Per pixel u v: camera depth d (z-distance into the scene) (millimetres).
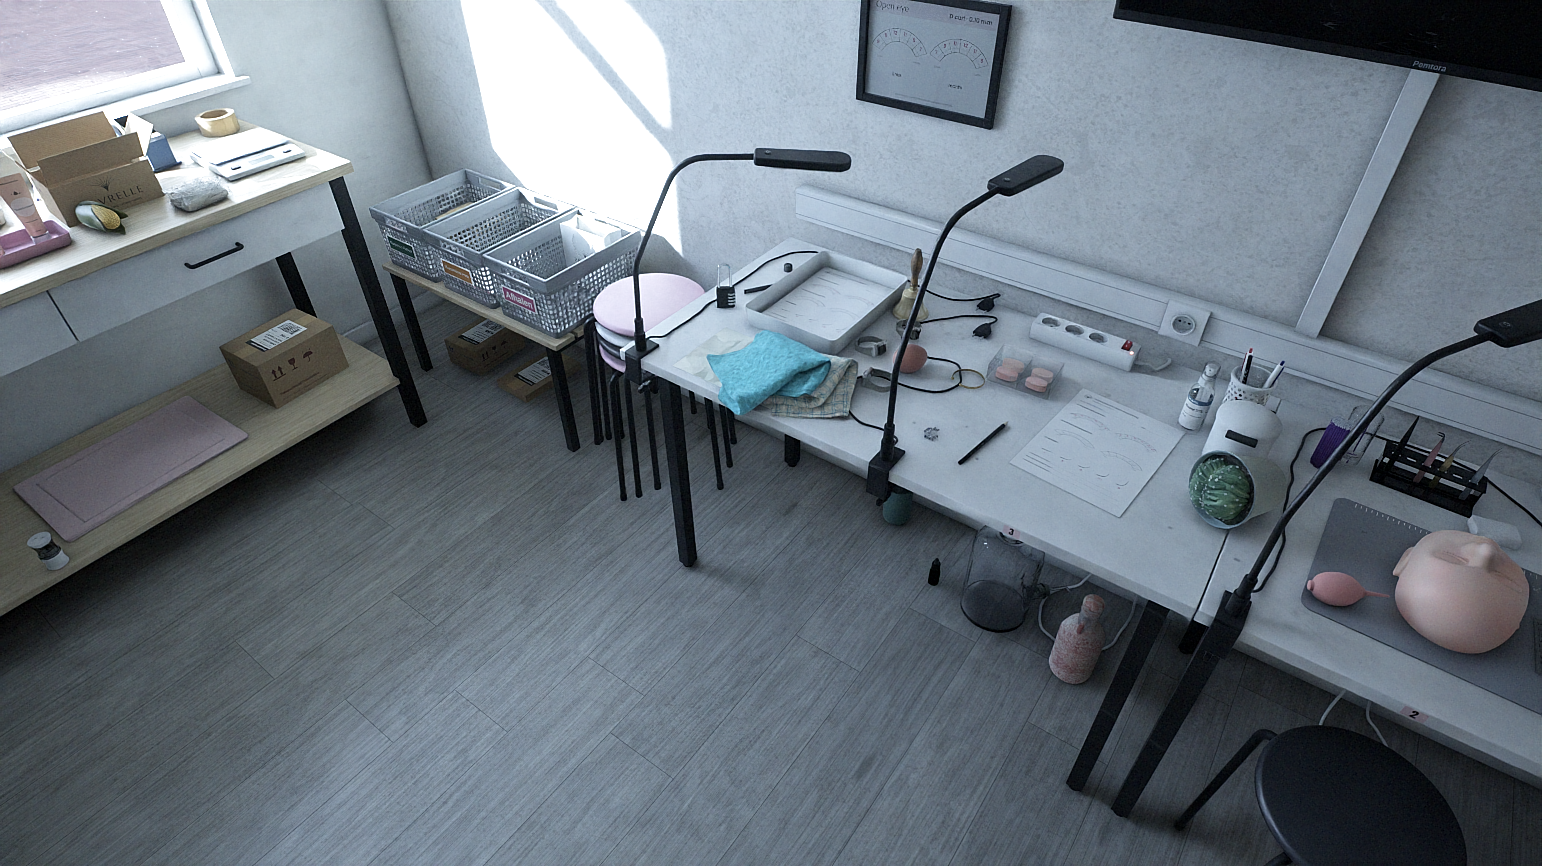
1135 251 1702
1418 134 1320
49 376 2339
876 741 1887
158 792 1789
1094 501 1426
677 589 2227
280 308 2830
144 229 1898
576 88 2409
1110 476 1474
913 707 1953
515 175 2802
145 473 2275
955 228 1912
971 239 1871
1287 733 1393
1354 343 1545
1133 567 1315
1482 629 1141
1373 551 1332
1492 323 1024
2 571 2014
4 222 1928
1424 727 1865
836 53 1862
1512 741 1076
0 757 1846
